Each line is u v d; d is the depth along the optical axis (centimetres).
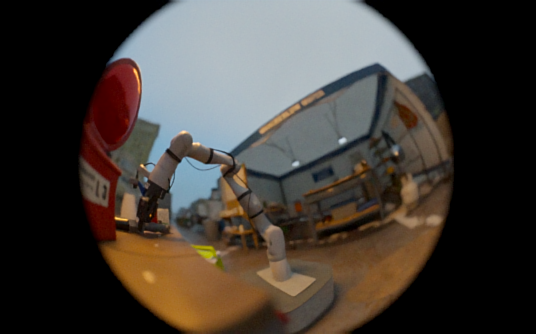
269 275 39.9
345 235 109.0
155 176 19.0
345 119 273.7
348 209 129.1
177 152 26.0
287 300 17.7
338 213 138.0
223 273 6.1
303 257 95.7
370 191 226.7
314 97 147.0
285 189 488.6
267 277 37.9
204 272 5.7
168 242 12.5
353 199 129.1
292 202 450.8
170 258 6.3
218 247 180.9
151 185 17.4
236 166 54.4
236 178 233.0
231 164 51.3
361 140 311.8
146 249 5.3
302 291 21.3
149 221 16.1
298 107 162.7
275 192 449.6
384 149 195.9
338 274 40.8
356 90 155.9
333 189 138.9
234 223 244.9
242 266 95.1
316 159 427.4
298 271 39.4
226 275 5.8
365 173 111.3
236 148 252.5
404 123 74.3
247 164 366.1
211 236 245.5
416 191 36.3
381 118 165.6
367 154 289.0
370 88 129.4
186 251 10.5
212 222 267.1
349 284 23.9
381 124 178.9
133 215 22.0
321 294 17.9
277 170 488.0
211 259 69.9
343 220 119.1
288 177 494.3
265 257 120.2
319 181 398.6
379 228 67.6
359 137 318.6
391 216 68.0
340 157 361.3
